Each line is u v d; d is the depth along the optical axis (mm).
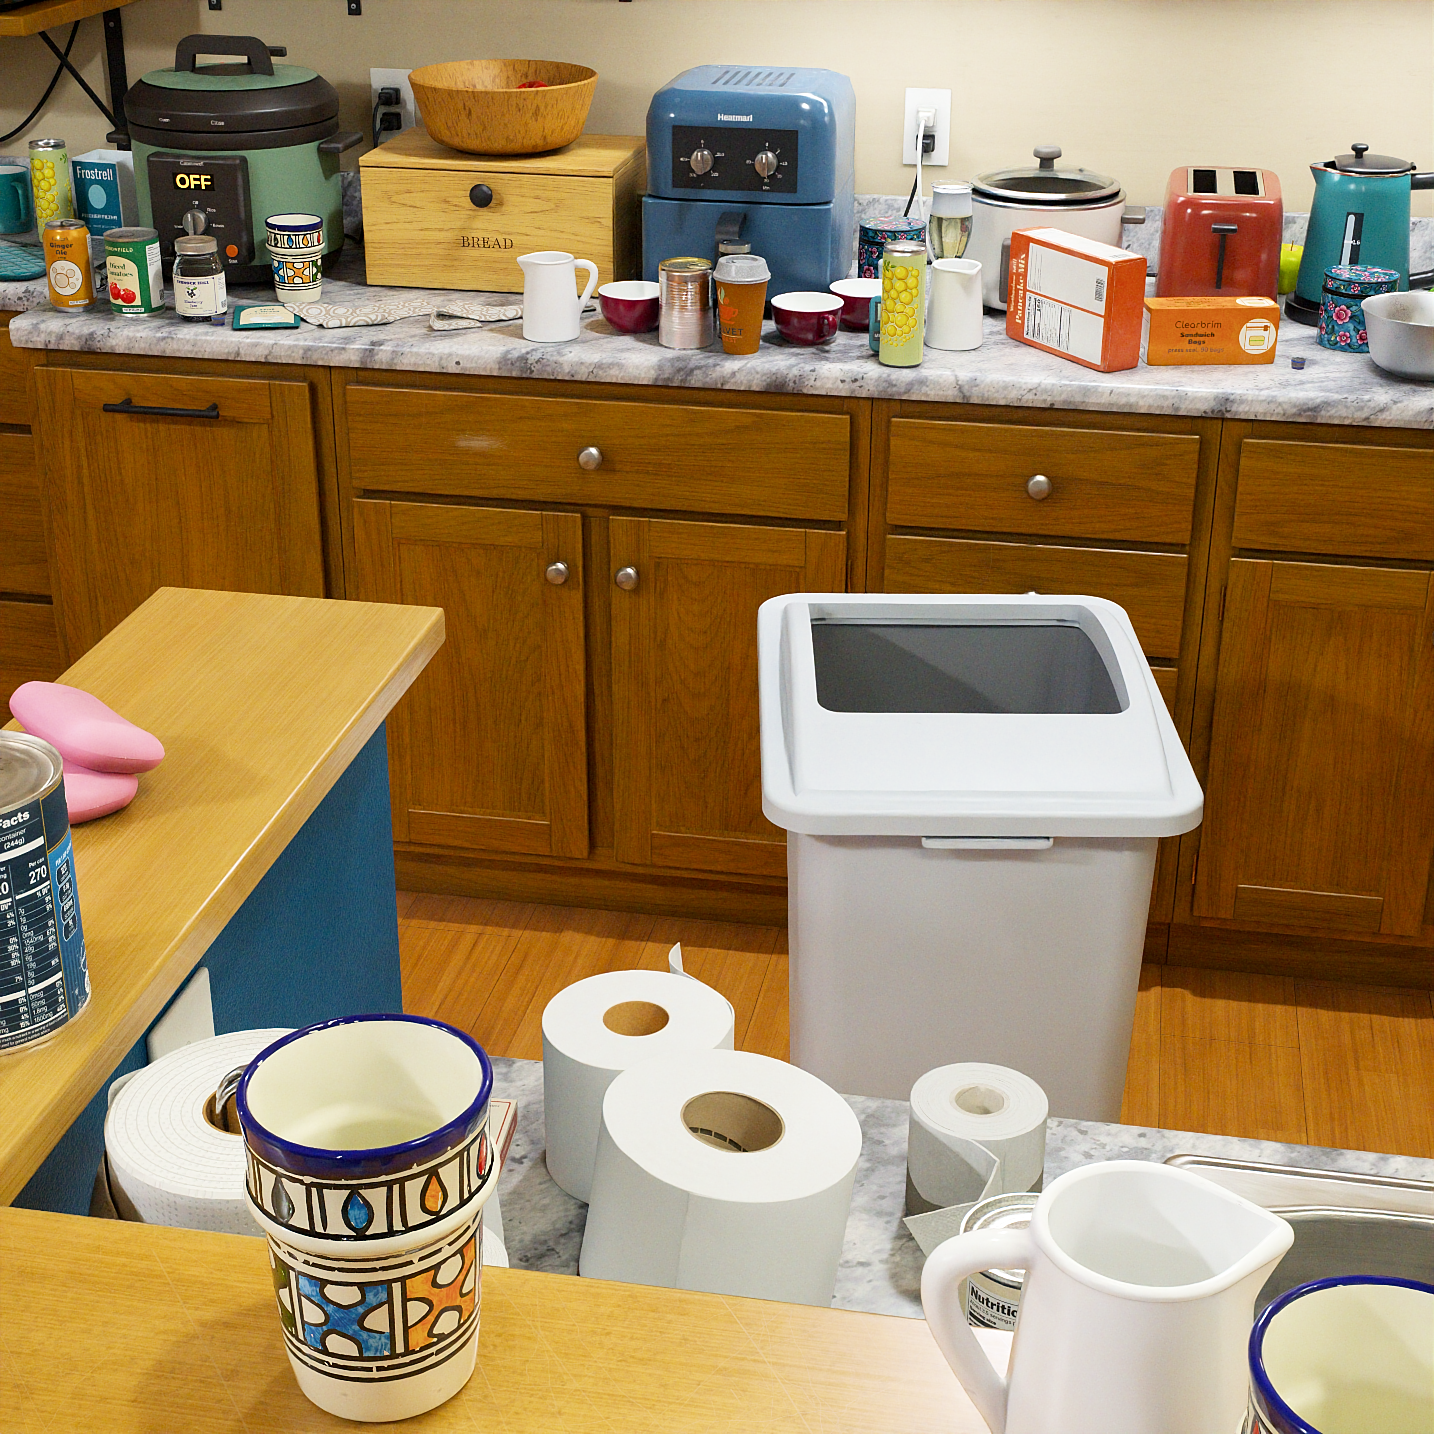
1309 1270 1384
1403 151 3401
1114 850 2274
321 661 1354
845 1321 815
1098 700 2682
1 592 3654
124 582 3377
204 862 1126
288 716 1283
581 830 3399
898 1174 1408
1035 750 2302
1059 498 3056
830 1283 1272
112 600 3393
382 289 3407
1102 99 3448
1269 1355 643
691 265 3105
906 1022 2363
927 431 3051
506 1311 819
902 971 2335
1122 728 2329
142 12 3665
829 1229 1239
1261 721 3139
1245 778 3171
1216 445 3009
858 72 3498
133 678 1330
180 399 3232
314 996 1360
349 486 3262
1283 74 3387
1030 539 3109
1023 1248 688
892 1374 790
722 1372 791
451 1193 732
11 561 3603
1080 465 3032
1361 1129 3040
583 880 3547
